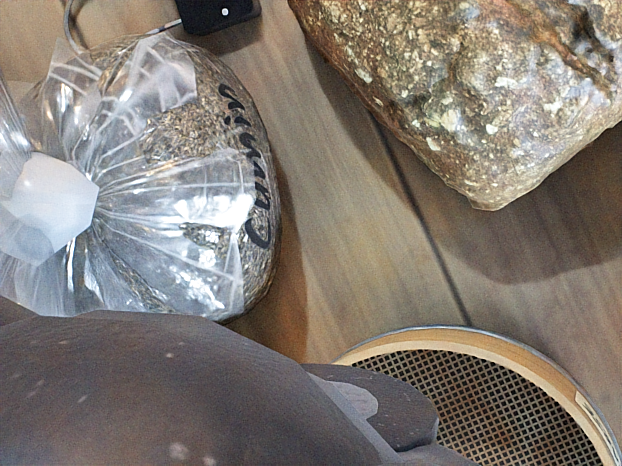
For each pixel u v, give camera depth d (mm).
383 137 556
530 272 549
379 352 508
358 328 566
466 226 553
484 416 554
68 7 572
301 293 569
